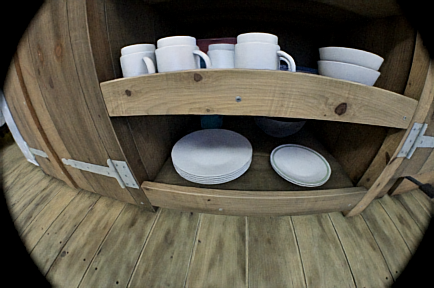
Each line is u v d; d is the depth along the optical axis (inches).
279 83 6.46
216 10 13.98
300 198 10.93
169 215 14.85
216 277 9.26
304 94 6.56
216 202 12.08
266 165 16.88
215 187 14.08
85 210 13.62
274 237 12.34
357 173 12.58
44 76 6.85
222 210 12.74
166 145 18.20
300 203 11.33
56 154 12.41
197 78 6.76
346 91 6.06
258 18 16.52
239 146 17.86
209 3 11.86
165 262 10.16
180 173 14.30
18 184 13.57
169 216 14.73
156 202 13.49
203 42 16.99
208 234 13.02
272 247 11.43
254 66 7.47
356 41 11.16
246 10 13.83
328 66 8.72
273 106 7.12
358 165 12.56
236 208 12.33
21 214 9.12
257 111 7.37
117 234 11.86
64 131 9.89
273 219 14.22
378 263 6.91
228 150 17.52
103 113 8.31
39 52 5.65
